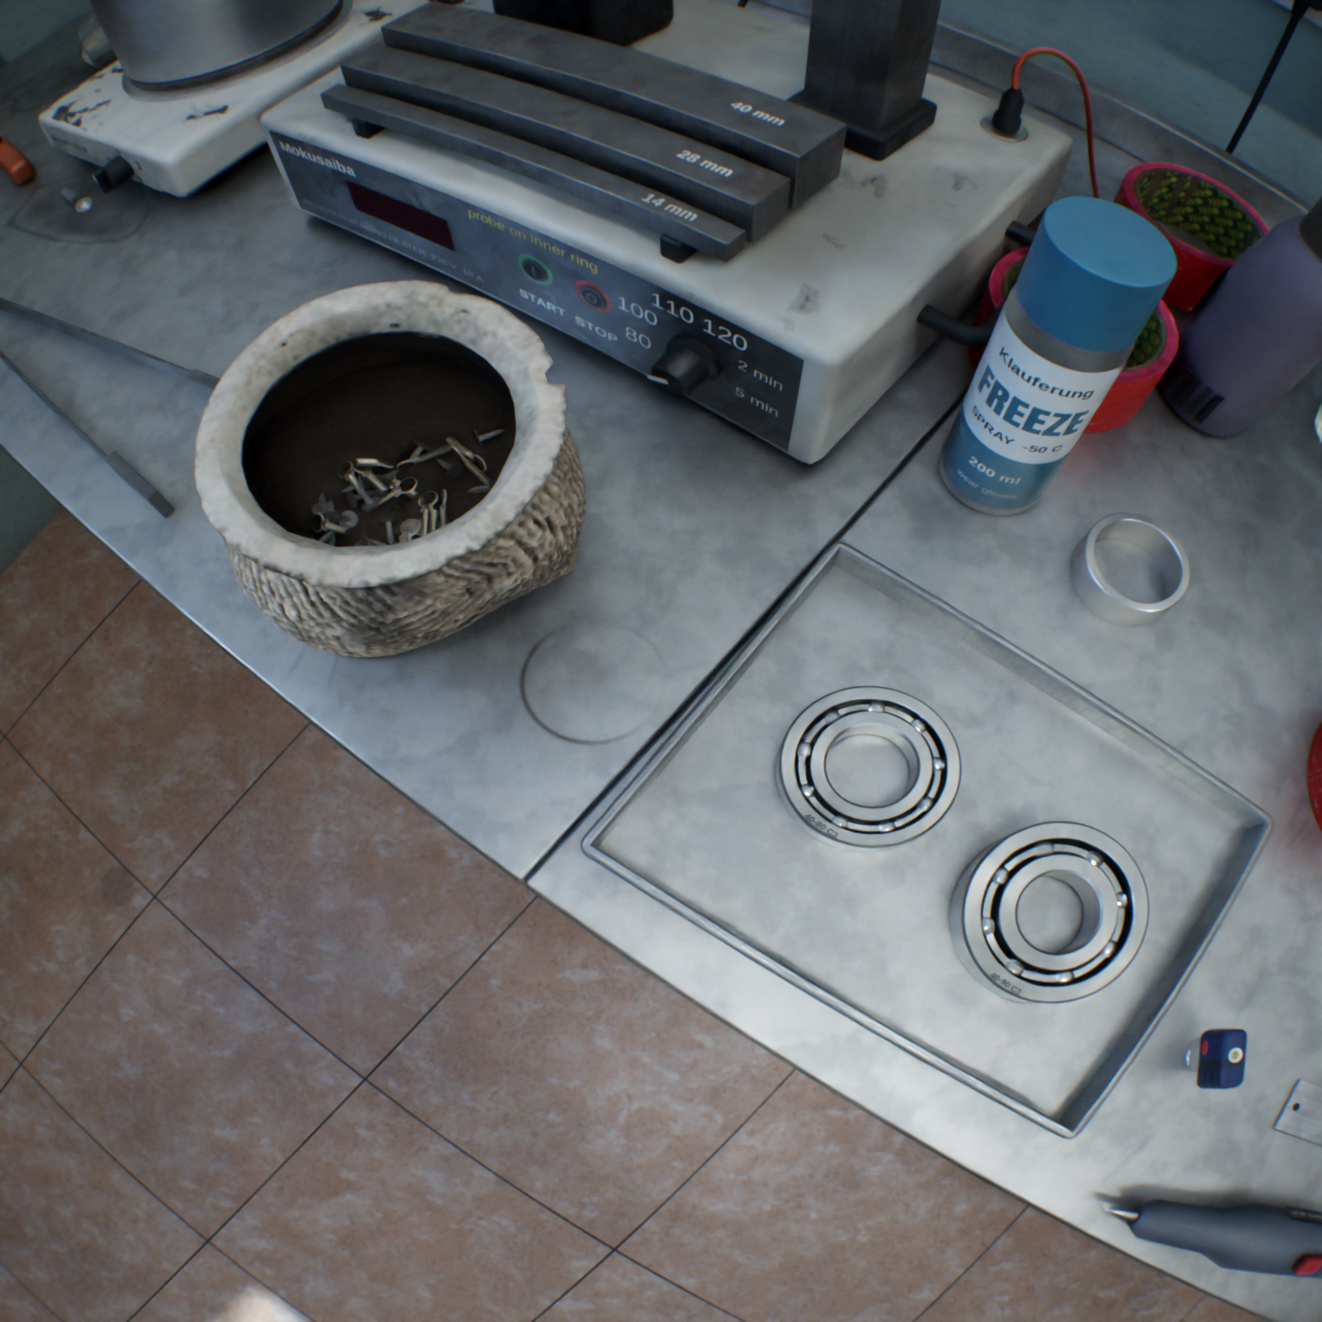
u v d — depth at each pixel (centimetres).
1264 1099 40.8
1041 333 37.0
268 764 136.5
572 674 49.1
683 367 46.6
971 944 41.9
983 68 63.3
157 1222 113.8
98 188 63.9
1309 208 54.8
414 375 47.7
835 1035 43.3
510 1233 114.8
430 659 49.5
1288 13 45.2
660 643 49.5
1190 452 52.8
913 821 46.1
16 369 54.8
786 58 49.9
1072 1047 42.3
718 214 41.4
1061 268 32.9
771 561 50.8
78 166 65.5
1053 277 33.6
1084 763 46.8
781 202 41.2
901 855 45.6
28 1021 123.8
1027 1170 40.6
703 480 52.4
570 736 48.1
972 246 45.8
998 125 46.8
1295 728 47.2
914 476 52.3
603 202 42.6
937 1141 41.4
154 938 128.4
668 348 47.9
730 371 47.4
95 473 54.0
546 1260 113.4
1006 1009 43.1
